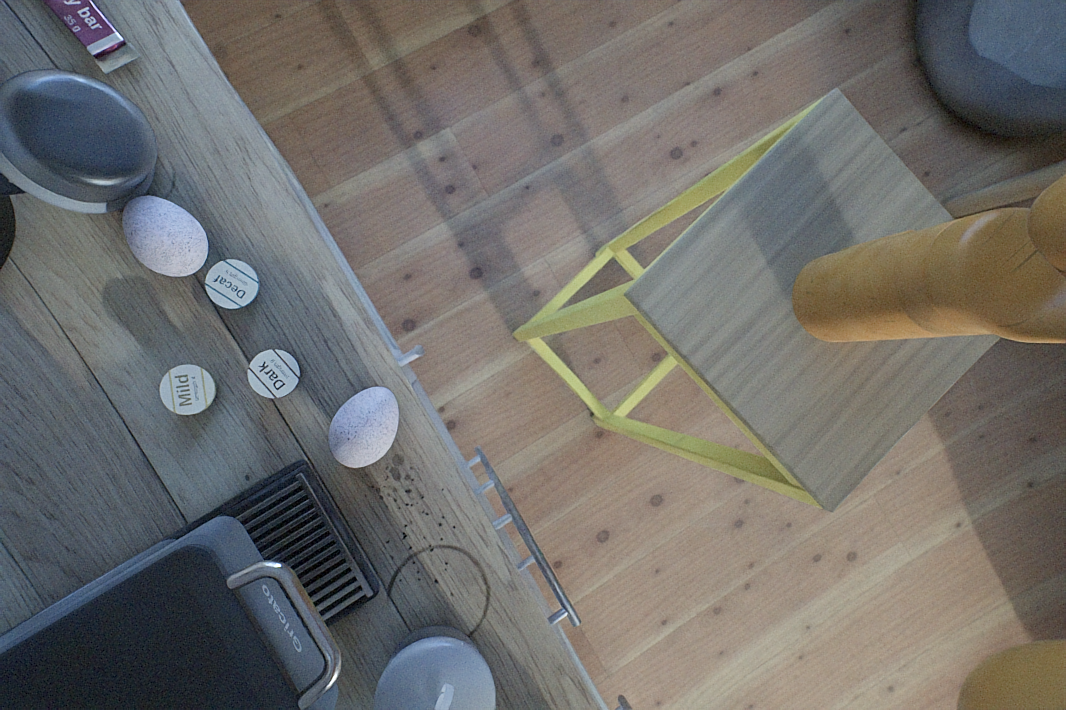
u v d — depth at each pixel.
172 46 0.609
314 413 0.616
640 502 1.568
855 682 1.632
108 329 0.592
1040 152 1.755
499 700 0.632
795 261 0.661
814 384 0.659
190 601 0.348
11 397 0.580
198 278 0.605
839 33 1.688
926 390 0.677
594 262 1.435
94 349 0.590
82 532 0.584
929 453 1.685
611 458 1.561
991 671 0.212
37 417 0.582
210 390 0.575
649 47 1.612
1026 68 1.698
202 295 0.605
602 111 1.588
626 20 1.605
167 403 0.570
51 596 0.580
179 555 0.351
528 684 0.637
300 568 0.561
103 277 0.593
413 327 1.501
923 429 1.685
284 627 0.393
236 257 0.610
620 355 1.574
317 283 0.620
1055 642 0.213
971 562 1.689
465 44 1.543
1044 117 1.608
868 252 0.565
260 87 1.470
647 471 1.573
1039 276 0.450
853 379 0.665
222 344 0.606
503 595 0.636
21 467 0.579
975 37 1.683
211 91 0.613
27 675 0.337
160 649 0.345
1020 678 0.205
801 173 0.665
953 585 1.679
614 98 1.594
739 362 0.648
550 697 0.640
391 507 0.623
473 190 1.534
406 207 1.509
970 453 1.701
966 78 1.618
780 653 1.607
